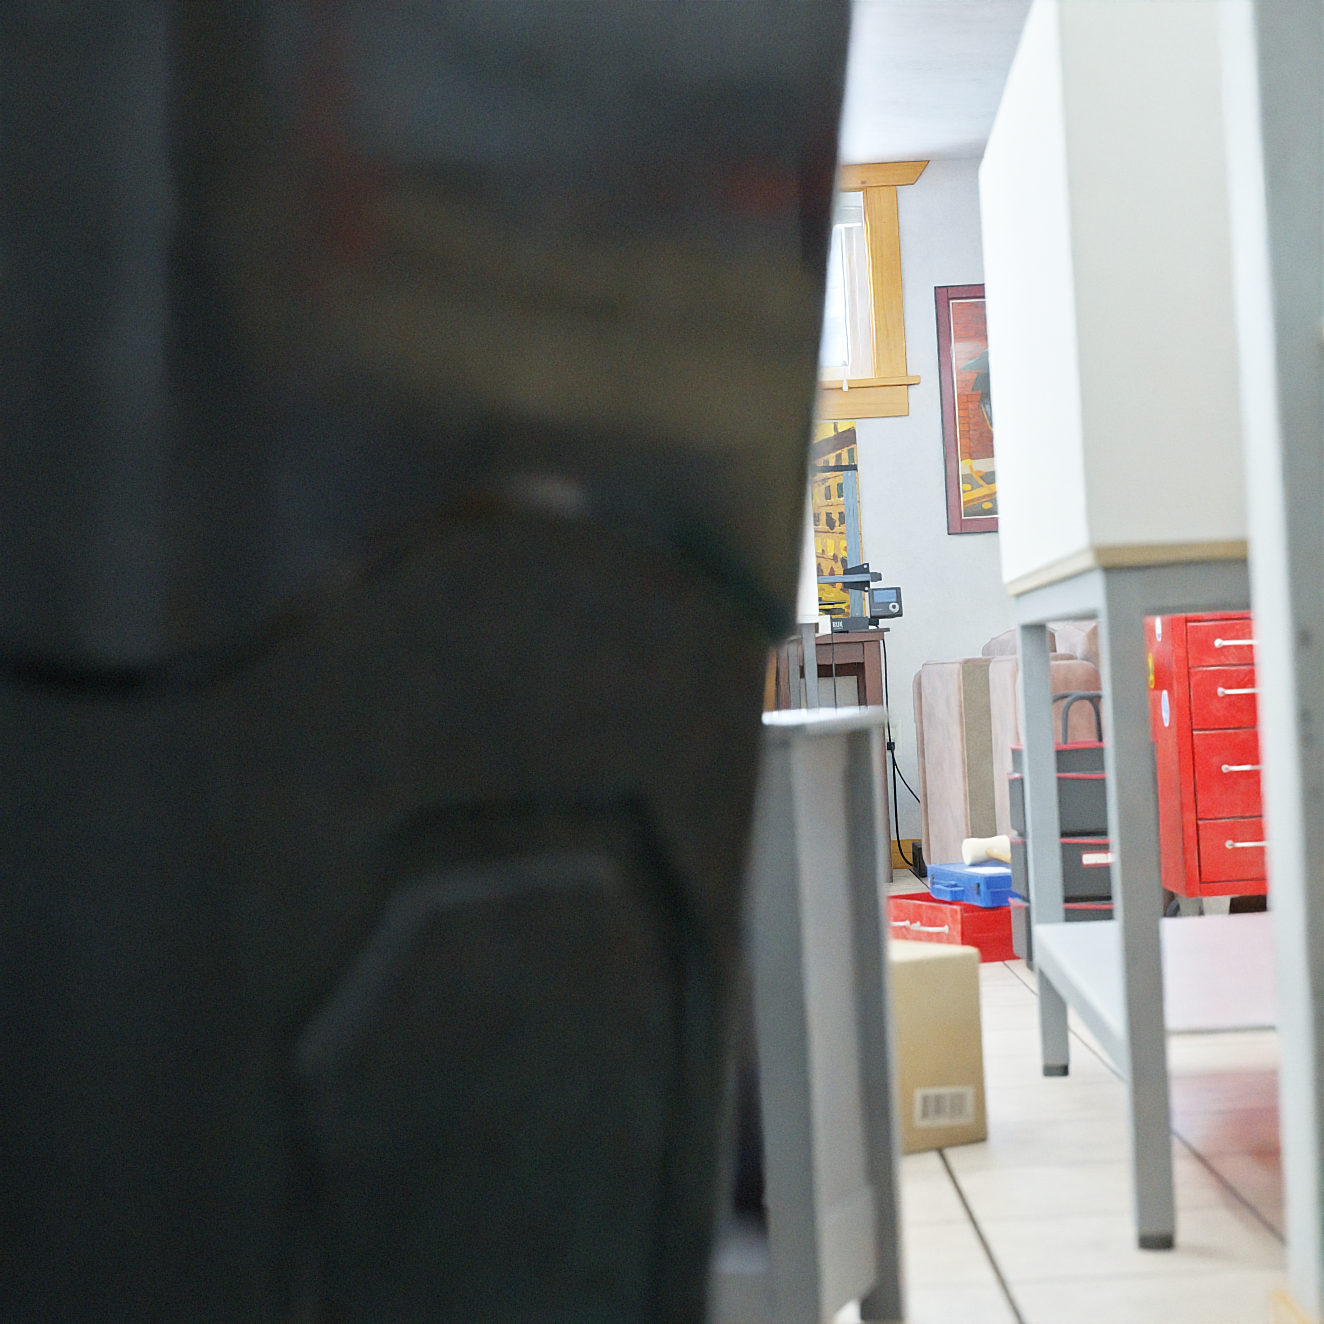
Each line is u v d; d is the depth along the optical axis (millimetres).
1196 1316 2589
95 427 967
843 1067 2575
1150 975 2878
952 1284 2784
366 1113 1115
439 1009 1152
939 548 8476
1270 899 6061
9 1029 1007
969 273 8479
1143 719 2880
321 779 1070
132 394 969
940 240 8481
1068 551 3075
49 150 955
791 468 1344
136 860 1003
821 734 2541
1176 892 5676
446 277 1087
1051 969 3839
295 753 1054
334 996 1105
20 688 992
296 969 1067
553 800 1220
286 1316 1097
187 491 981
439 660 1130
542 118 1134
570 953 1236
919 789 7691
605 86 1172
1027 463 3582
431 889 1149
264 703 1036
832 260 1363
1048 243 3106
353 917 1112
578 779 1229
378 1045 1118
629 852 1291
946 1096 3563
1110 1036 3051
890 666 8477
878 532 8480
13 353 964
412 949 1132
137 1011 1010
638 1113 1301
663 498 1244
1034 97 3175
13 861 1000
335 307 1029
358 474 1051
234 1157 1045
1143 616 2880
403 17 1048
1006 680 6397
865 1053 2631
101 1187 1014
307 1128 1094
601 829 1268
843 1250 2520
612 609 1240
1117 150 2867
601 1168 1276
